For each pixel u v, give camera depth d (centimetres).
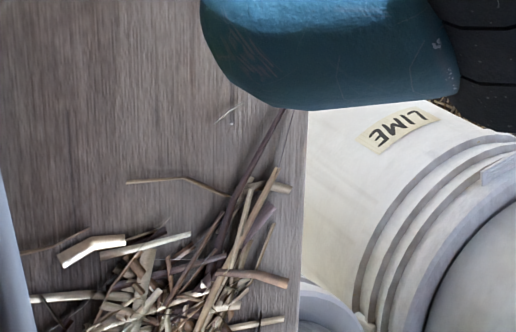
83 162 35.0
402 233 120.1
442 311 116.8
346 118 134.1
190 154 37.6
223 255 40.0
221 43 16.1
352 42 15.2
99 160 35.4
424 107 135.6
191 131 37.2
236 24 15.7
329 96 16.0
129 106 35.2
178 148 37.2
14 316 32.5
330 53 15.4
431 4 14.7
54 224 35.4
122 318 38.3
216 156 38.3
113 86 34.5
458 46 15.0
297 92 16.1
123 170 36.1
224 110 37.7
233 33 15.8
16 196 34.0
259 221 40.5
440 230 116.4
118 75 34.5
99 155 35.3
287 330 44.5
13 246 31.5
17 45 31.9
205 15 16.3
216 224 39.1
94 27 33.2
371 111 134.1
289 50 15.5
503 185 117.6
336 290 128.8
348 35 15.1
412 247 118.4
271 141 39.6
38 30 32.1
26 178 34.0
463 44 14.8
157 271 38.5
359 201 125.7
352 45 15.2
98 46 33.6
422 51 15.0
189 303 40.0
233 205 39.3
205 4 16.3
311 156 133.0
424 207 120.3
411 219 120.1
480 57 14.9
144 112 35.7
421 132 129.1
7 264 31.6
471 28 14.6
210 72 36.6
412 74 15.3
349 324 110.9
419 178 122.7
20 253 34.5
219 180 38.9
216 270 40.2
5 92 32.3
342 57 15.4
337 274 127.6
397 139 128.5
